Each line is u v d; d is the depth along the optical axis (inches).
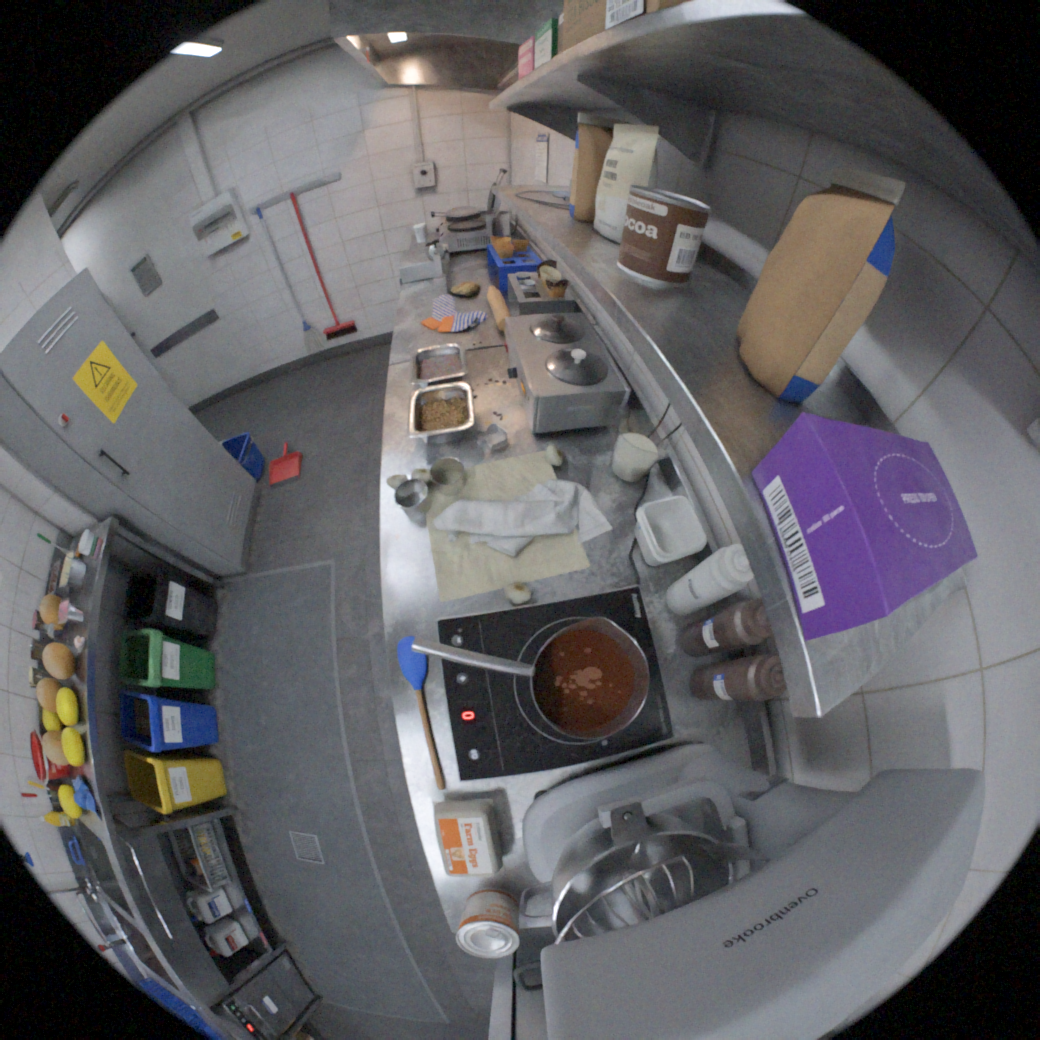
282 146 27.89
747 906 3.82
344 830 40.57
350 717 50.74
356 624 58.30
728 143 8.23
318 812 41.60
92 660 19.56
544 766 17.85
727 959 2.18
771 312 7.36
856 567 4.41
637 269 12.57
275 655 54.63
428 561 26.36
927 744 5.43
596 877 13.20
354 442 77.04
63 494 20.15
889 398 8.09
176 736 33.47
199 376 77.17
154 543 41.83
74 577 21.37
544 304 36.39
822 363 7.32
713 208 13.19
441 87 26.56
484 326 40.57
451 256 54.60
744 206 10.85
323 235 56.54
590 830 12.27
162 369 65.81
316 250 59.77
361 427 79.18
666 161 13.94
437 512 28.17
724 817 10.60
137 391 28.69
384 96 25.36
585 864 9.50
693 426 9.25
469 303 43.84
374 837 40.66
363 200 51.41
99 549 26.10
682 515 25.76
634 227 10.84
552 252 46.12
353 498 70.02
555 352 29.21
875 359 8.13
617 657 19.71
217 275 51.30
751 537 7.58
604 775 18.22
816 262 4.91
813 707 5.29
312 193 44.09
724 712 20.89
